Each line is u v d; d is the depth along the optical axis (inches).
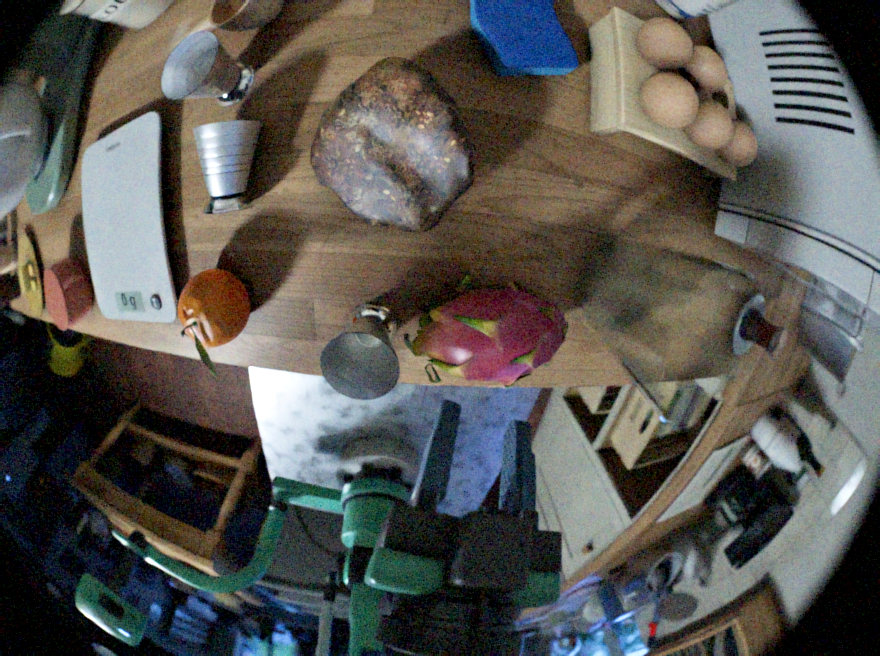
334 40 6.65
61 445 43.25
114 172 6.77
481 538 3.21
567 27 6.39
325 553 36.74
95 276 8.37
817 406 12.02
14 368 42.77
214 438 61.45
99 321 10.01
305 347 10.82
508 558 3.00
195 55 4.89
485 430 18.29
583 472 38.58
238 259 9.38
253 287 9.82
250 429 59.59
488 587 2.68
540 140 8.20
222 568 33.20
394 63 5.42
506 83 7.45
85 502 26.34
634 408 31.86
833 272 2.70
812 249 3.61
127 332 10.34
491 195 8.92
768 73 2.91
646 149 8.11
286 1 5.69
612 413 34.45
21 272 6.69
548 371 11.60
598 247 9.62
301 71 7.02
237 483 46.77
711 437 16.63
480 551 3.06
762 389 14.35
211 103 7.04
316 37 6.53
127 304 9.02
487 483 20.73
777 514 10.72
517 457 5.50
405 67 5.42
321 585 31.04
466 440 18.59
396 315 10.42
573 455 42.51
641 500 27.85
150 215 7.75
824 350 8.58
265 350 10.83
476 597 2.81
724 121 4.38
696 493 19.29
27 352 51.33
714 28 4.34
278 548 36.97
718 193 8.55
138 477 59.92
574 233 9.43
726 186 7.55
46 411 64.54
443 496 4.58
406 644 2.17
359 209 8.11
